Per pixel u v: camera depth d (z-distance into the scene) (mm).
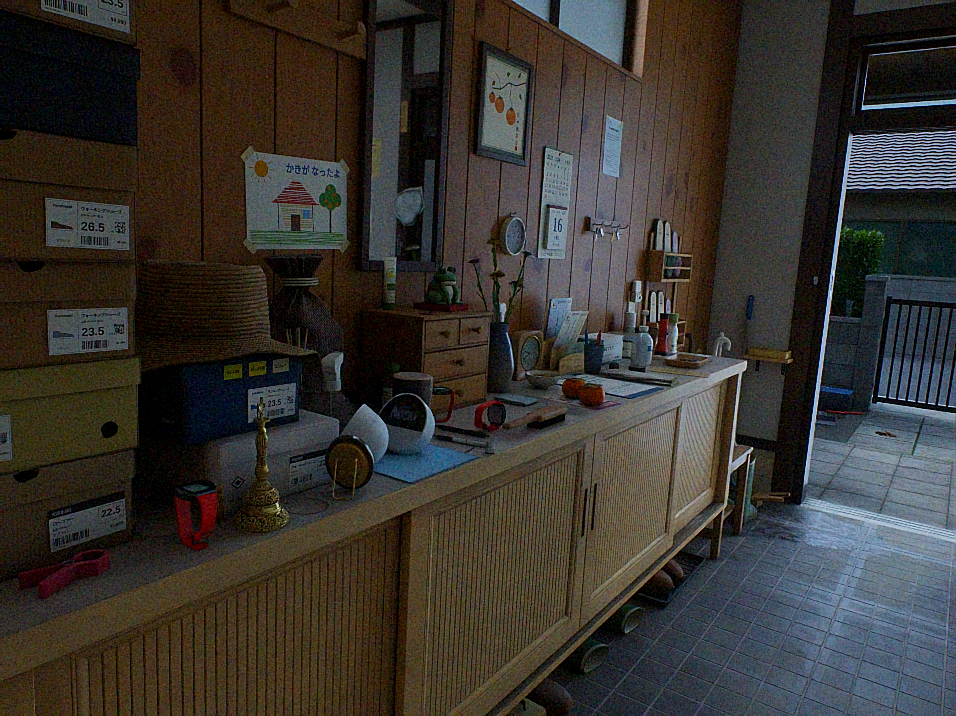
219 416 965
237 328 1003
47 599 726
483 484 1348
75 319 770
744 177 3767
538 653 1647
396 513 1100
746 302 3822
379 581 1183
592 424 1666
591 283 2646
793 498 3785
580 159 2445
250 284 1023
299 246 1475
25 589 743
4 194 687
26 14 672
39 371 752
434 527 1248
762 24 3644
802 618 2548
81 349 780
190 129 1242
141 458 1066
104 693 803
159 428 958
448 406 1654
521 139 2104
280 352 971
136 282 820
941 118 3245
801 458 3742
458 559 1327
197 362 930
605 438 1815
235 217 1341
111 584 763
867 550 3200
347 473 1075
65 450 788
